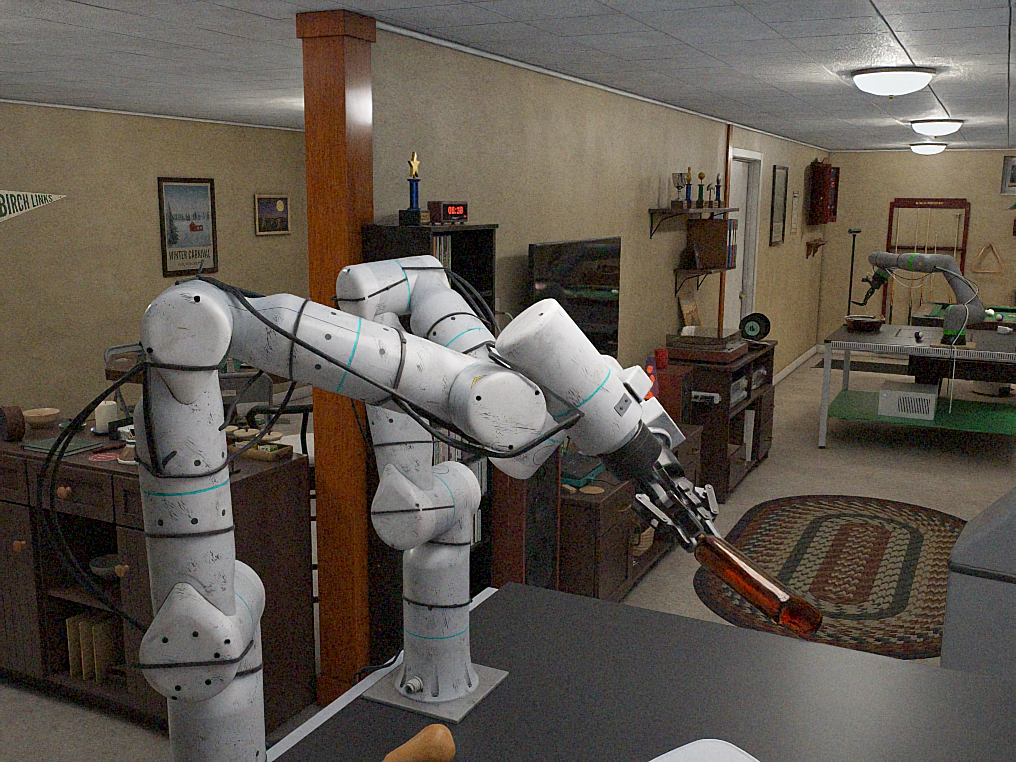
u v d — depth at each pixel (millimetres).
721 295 6987
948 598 2946
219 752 1283
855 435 7137
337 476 3111
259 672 1332
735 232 6223
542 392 1227
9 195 5689
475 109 3601
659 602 4160
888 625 3950
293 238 8002
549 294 4029
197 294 1119
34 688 3391
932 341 6487
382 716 1783
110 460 3065
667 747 1691
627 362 5357
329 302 3015
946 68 3960
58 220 6001
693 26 3042
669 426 1484
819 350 10966
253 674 1320
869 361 10405
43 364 5998
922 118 6397
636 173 5213
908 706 1836
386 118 3097
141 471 1170
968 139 8547
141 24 3102
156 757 2983
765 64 3889
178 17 2968
